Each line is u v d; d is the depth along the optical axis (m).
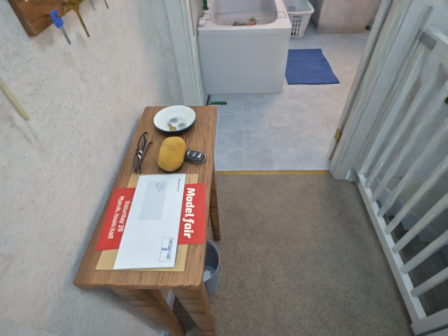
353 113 1.302
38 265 0.398
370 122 1.290
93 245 0.496
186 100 1.195
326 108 2.113
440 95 0.875
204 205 0.549
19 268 0.364
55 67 0.438
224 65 2.101
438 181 1.622
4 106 0.342
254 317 1.106
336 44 2.941
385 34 1.014
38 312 0.398
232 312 1.122
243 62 2.079
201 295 0.610
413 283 1.368
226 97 2.267
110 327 0.618
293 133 1.914
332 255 1.280
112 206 0.554
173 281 0.446
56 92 0.440
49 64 0.424
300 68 2.572
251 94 2.288
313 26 3.331
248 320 1.099
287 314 1.110
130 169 0.629
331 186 1.570
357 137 1.345
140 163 0.602
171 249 0.482
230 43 1.970
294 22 3.095
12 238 0.353
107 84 0.612
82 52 0.515
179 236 0.502
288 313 1.113
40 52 0.405
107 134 0.611
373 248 1.298
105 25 0.605
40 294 0.402
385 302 1.131
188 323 1.098
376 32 1.114
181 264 0.465
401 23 0.946
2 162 0.339
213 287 1.110
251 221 1.423
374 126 1.278
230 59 2.063
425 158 0.962
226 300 1.155
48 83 0.422
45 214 0.413
